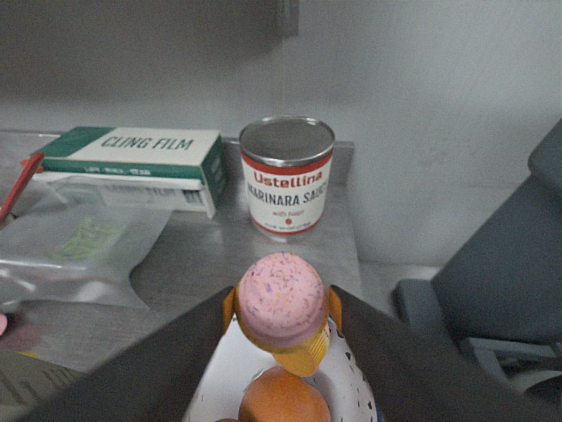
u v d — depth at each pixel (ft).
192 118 1.713
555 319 1.110
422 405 0.176
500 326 1.373
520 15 1.145
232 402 0.869
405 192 1.990
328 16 1.220
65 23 1.375
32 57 1.532
